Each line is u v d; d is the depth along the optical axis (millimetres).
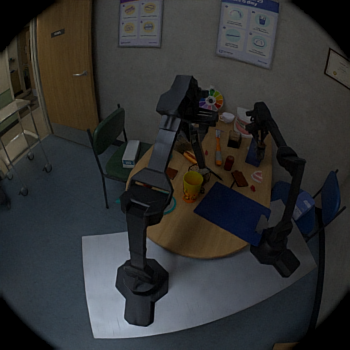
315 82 994
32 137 1685
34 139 1657
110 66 1622
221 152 1138
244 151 1166
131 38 1344
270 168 1069
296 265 655
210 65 1306
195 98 484
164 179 430
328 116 1097
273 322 963
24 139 1660
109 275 666
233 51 1149
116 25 1281
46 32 1292
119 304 583
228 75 1305
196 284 668
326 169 1381
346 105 937
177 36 1223
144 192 436
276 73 1120
